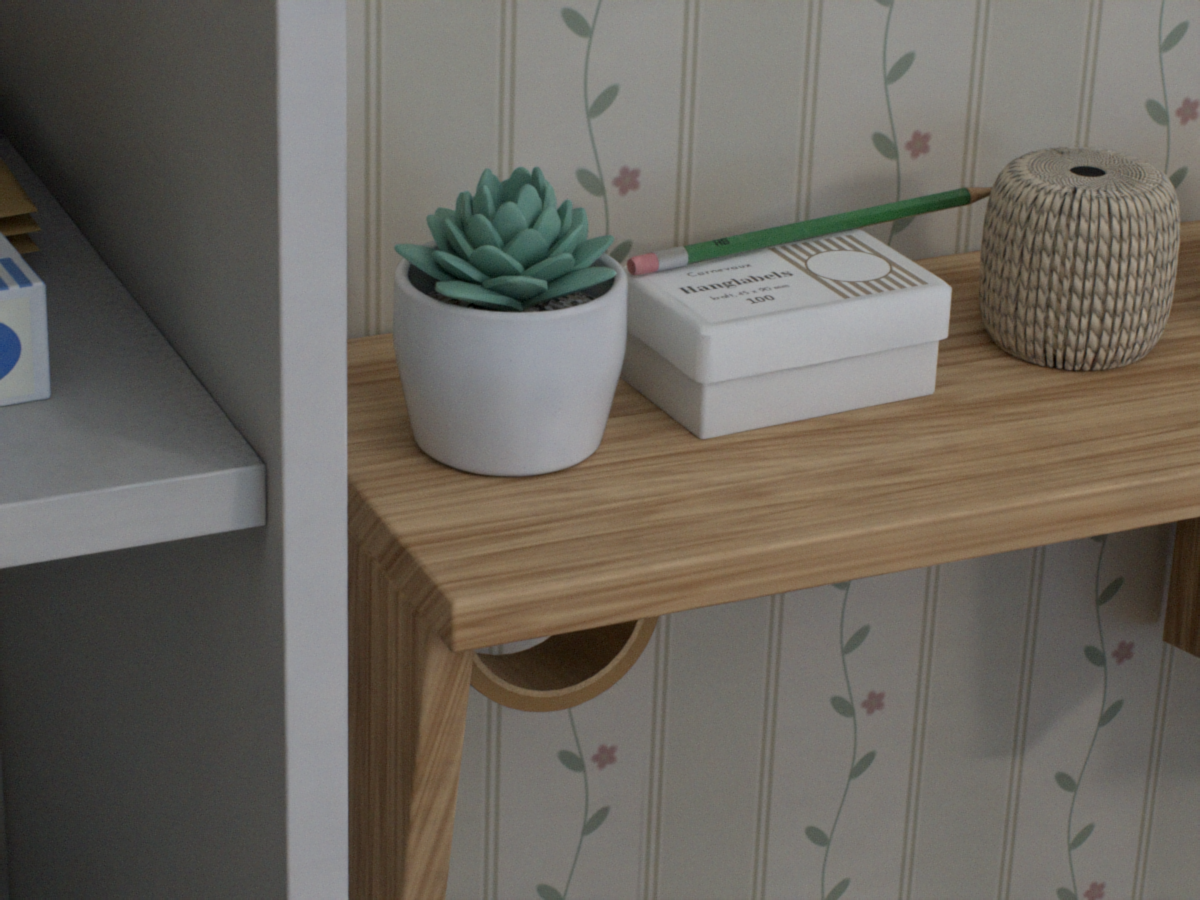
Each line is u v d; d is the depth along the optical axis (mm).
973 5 1266
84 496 783
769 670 1363
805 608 1357
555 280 1081
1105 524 1114
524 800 1336
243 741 862
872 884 1440
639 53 1211
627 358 1172
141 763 978
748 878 1407
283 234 763
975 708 1422
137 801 991
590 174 1224
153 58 844
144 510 792
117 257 912
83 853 1077
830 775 1402
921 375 1169
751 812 1392
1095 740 1461
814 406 1150
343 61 751
